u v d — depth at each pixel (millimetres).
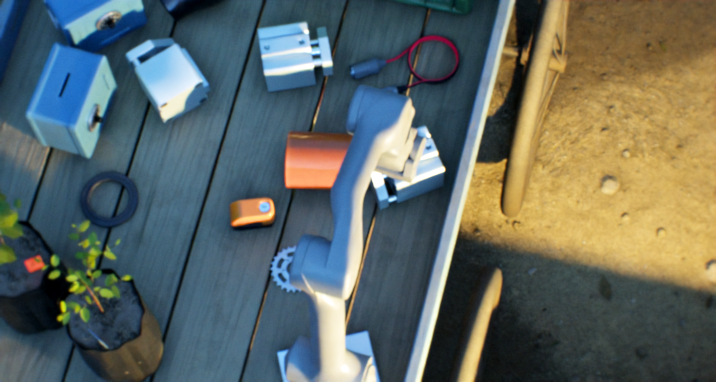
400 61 2732
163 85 2652
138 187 2681
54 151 2707
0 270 2441
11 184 2692
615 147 3486
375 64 2706
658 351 3342
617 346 3350
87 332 2406
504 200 3111
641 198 3447
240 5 2776
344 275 2106
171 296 2621
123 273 2636
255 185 2675
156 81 2655
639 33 3563
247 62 2746
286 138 2698
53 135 2642
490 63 2643
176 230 2656
